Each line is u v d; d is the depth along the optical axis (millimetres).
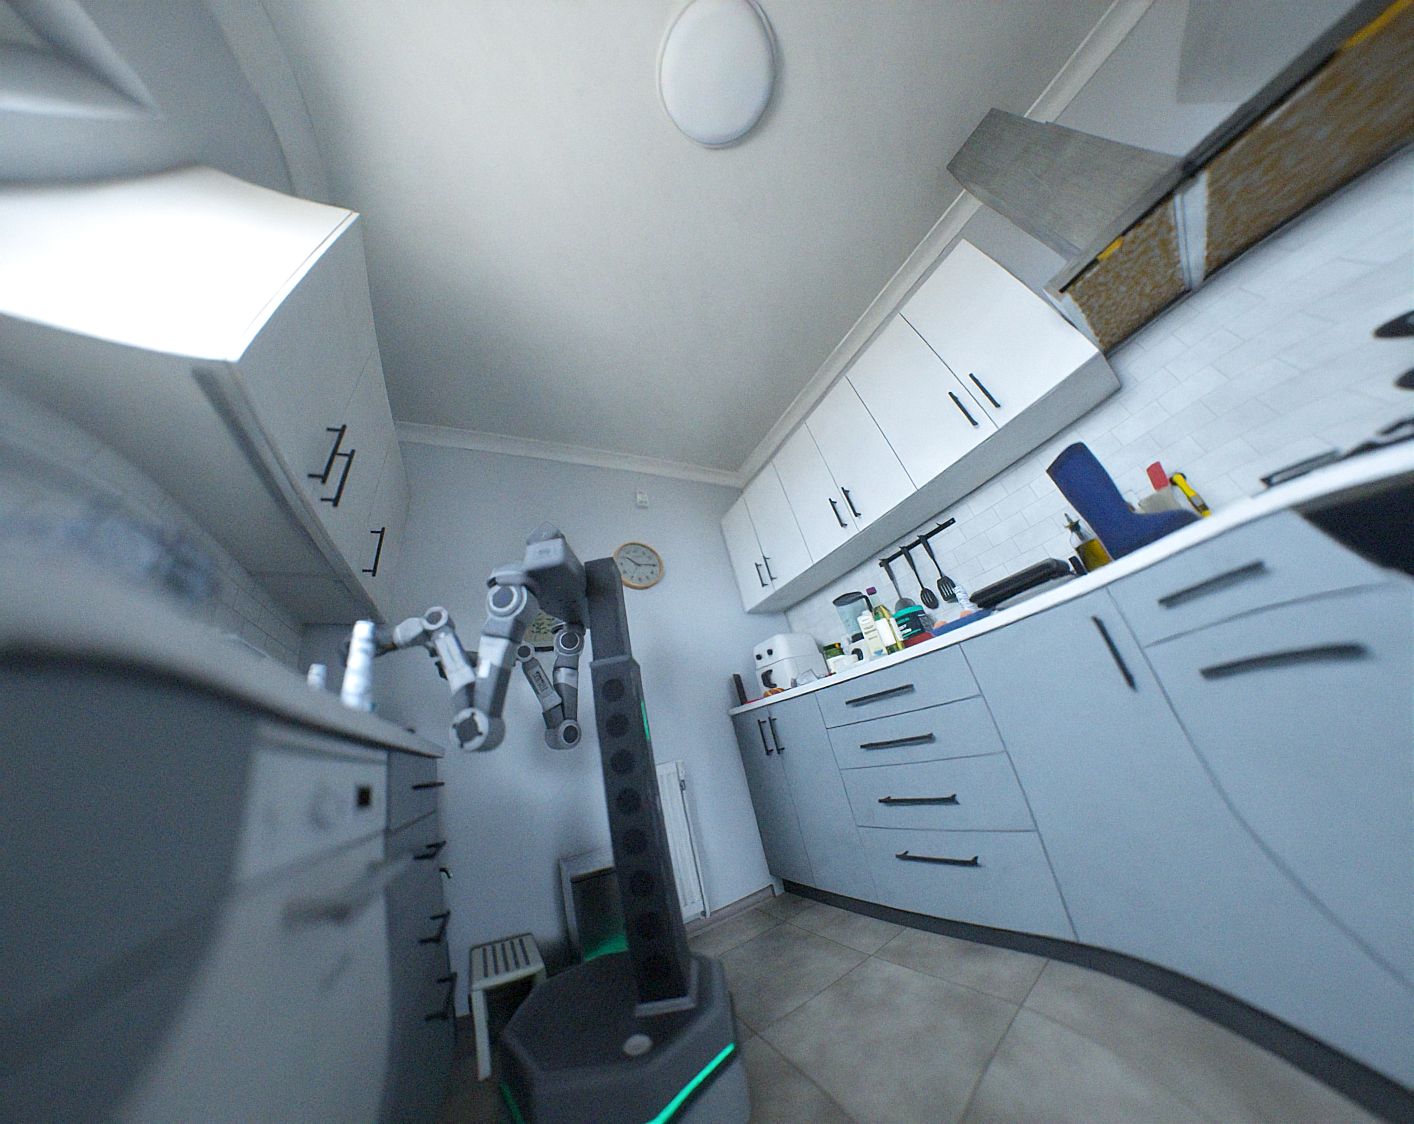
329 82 745
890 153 1179
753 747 1723
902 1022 657
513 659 842
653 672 1838
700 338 1797
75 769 117
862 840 1160
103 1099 139
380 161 907
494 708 760
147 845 138
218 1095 184
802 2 797
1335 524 411
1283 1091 448
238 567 858
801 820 1418
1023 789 771
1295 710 429
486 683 766
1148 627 599
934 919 958
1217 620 507
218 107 634
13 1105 121
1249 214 649
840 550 1694
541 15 739
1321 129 554
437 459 1877
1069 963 654
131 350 395
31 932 114
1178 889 507
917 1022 644
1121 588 643
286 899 237
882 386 1459
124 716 131
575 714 1149
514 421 1994
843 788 1250
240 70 675
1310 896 421
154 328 409
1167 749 550
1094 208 842
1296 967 429
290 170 813
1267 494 451
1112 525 769
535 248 1288
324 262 653
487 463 2005
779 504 2023
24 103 450
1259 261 714
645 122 1010
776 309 1729
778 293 1657
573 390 1909
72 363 395
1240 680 476
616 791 809
